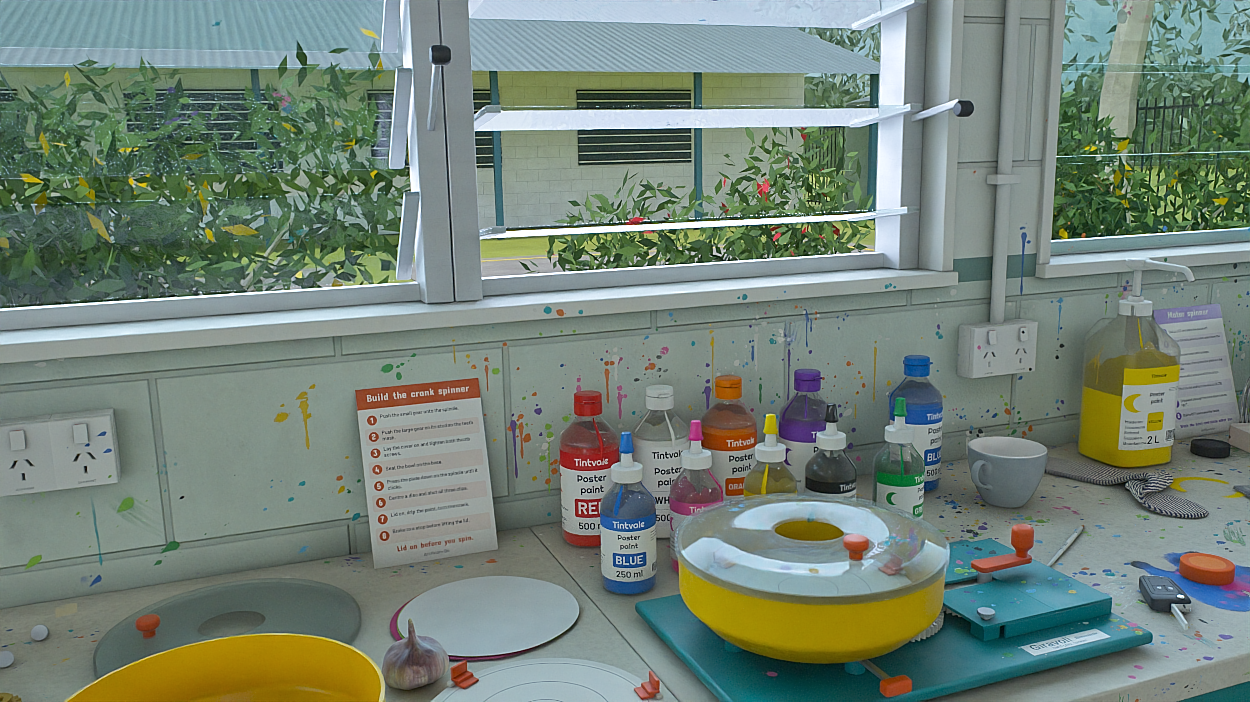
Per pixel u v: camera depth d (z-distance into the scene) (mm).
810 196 4545
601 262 4536
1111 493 1380
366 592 1118
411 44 1196
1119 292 1607
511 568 1174
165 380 1121
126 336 1081
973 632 951
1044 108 1491
